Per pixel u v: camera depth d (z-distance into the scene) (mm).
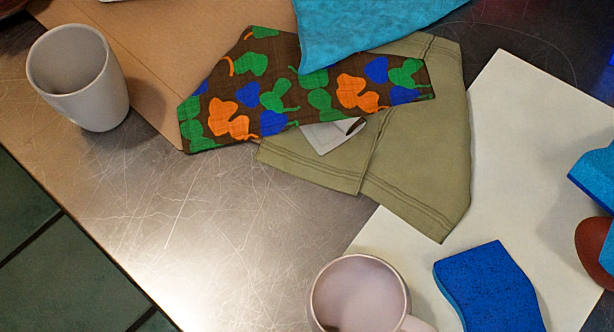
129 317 1684
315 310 719
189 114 833
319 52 820
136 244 782
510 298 703
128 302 1698
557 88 823
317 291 722
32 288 1728
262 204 791
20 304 1714
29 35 904
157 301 755
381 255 758
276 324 736
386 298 728
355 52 842
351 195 788
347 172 794
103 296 1708
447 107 800
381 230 769
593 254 695
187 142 823
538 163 788
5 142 844
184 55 873
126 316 1685
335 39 837
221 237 778
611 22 854
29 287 1730
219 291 754
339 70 835
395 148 797
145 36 888
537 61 839
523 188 777
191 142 822
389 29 846
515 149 796
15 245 1776
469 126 794
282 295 748
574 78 827
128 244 782
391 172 792
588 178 710
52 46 792
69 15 909
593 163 707
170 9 902
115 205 802
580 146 792
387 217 774
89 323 1684
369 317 727
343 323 725
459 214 762
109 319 1685
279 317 739
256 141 819
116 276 1726
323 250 765
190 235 782
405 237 764
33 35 904
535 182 779
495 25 863
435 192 769
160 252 776
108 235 788
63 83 828
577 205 765
